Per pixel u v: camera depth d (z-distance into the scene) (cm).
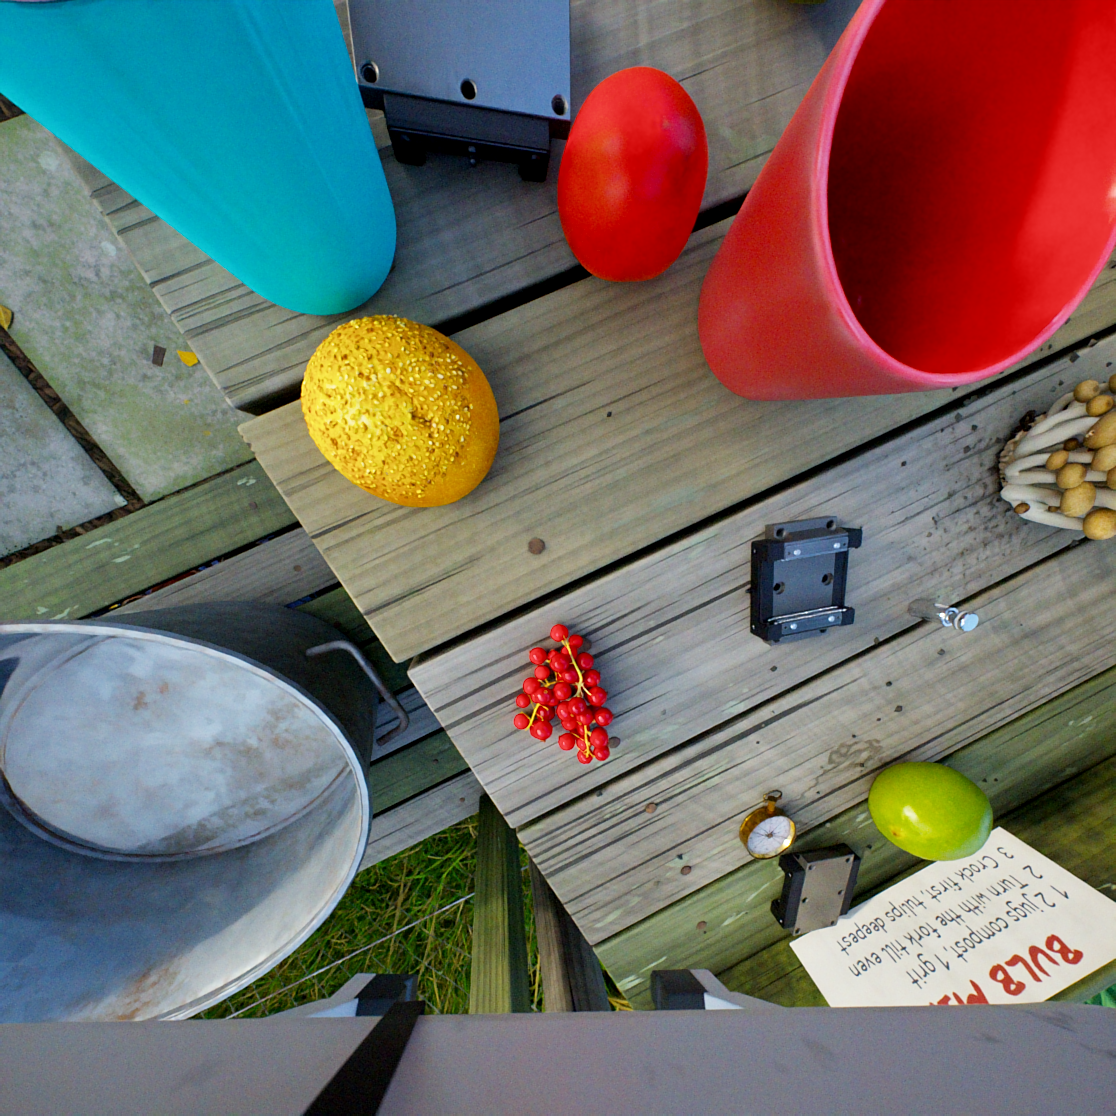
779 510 22.9
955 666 29.3
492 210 16.6
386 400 14.6
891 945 30.7
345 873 37.0
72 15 5.8
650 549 23.2
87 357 76.8
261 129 8.4
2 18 5.8
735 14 16.4
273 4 7.2
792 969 31.9
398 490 16.5
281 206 10.3
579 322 18.4
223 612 39.9
